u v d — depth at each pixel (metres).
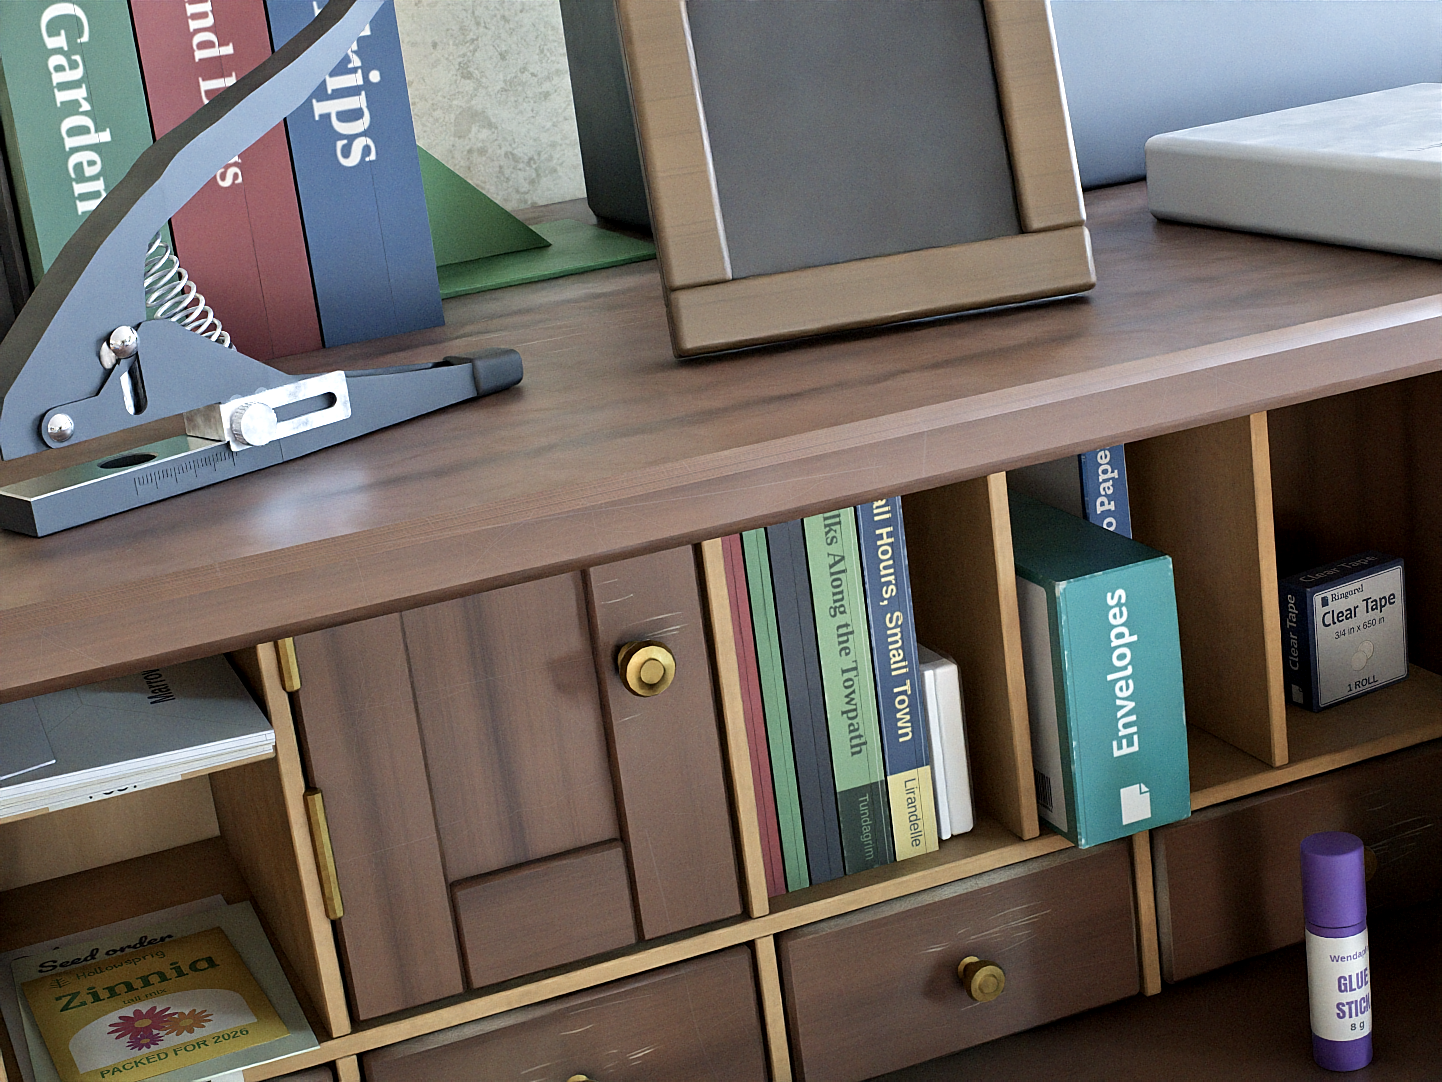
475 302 0.866
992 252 0.723
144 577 0.565
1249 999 1.004
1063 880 0.986
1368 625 1.072
